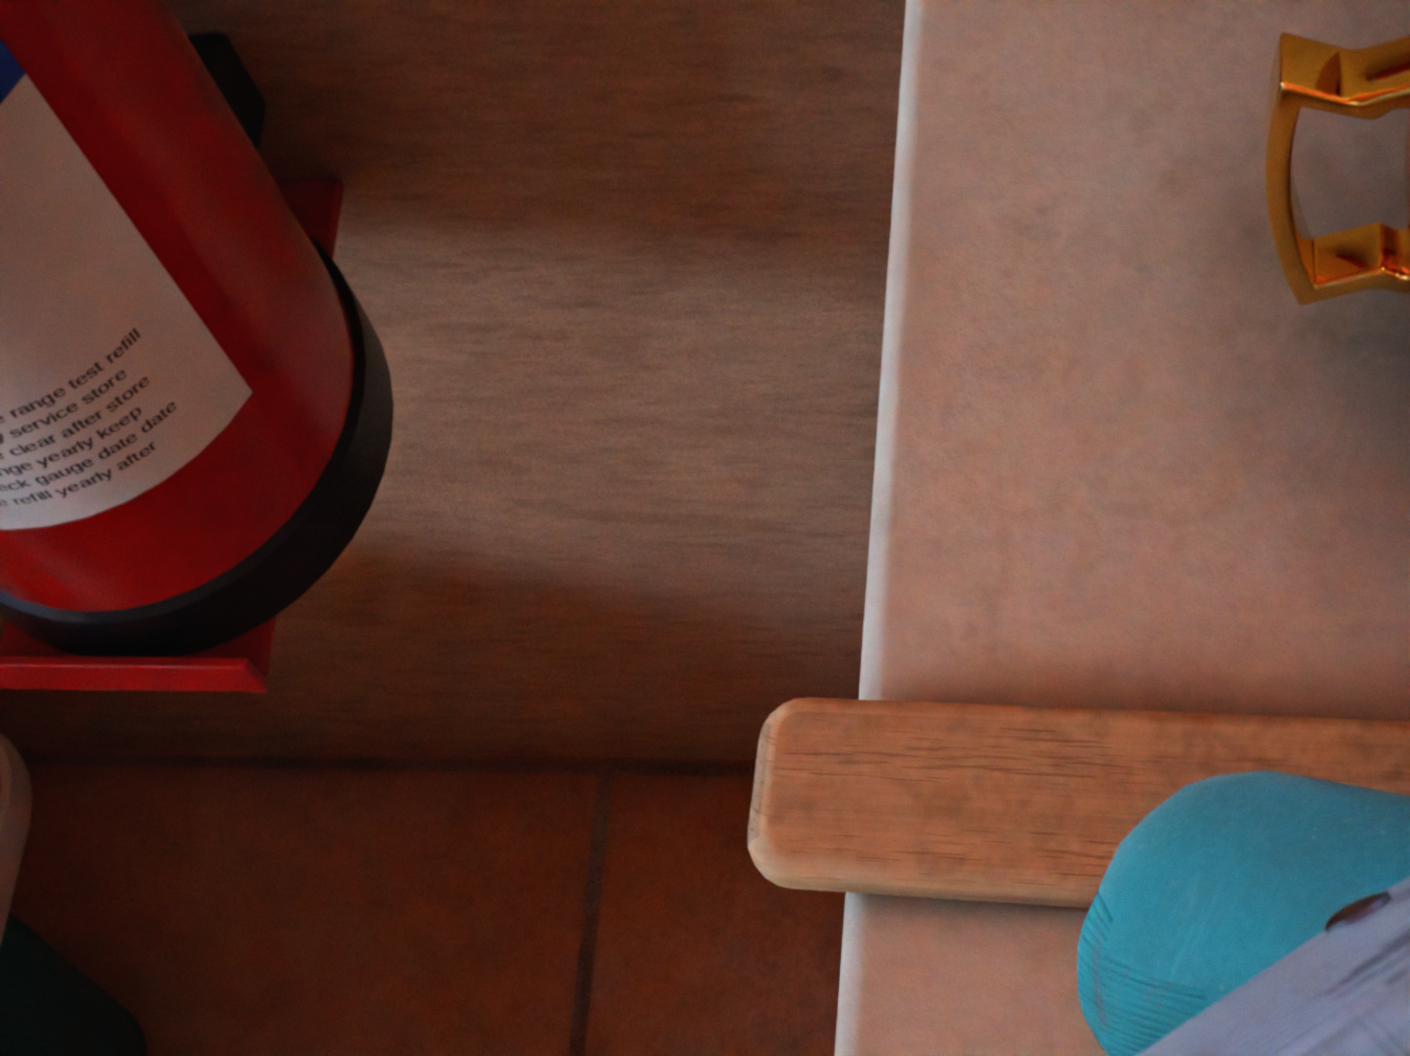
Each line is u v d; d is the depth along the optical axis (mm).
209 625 866
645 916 1407
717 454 1114
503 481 1153
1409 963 76
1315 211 502
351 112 908
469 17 854
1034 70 525
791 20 841
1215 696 469
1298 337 492
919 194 519
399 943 1426
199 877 1461
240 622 872
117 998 1442
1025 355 501
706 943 1396
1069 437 493
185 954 1445
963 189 517
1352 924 83
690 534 1185
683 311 1010
